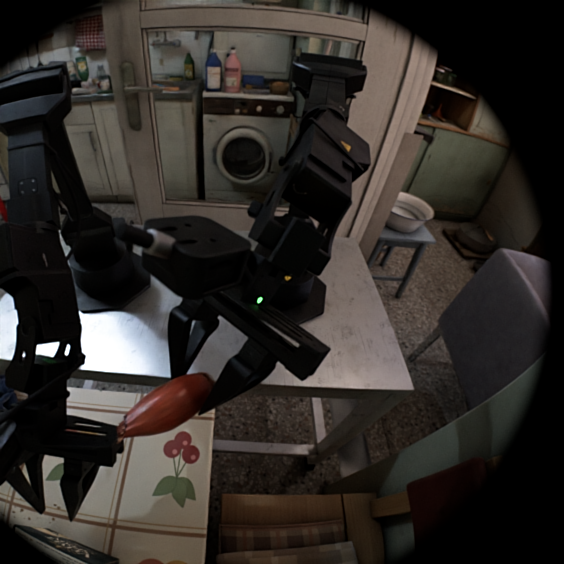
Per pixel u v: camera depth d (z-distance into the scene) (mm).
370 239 1285
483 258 1955
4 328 552
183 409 226
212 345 544
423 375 1304
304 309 604
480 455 345
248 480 994
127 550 309
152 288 645
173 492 362
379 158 962
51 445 230
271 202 201
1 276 236
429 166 1980
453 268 1886
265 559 479
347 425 683
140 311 597
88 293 607
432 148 1876
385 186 1087
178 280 133
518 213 1782
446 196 2148
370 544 523
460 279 1806
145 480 371
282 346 203
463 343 970
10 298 610
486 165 1906
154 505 350
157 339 550
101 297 610
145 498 355
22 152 275
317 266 201
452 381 1278
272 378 501
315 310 602
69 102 305
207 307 245
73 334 270
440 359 1367
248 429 1126
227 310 222
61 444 233
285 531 535
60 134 392
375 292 659
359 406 630
